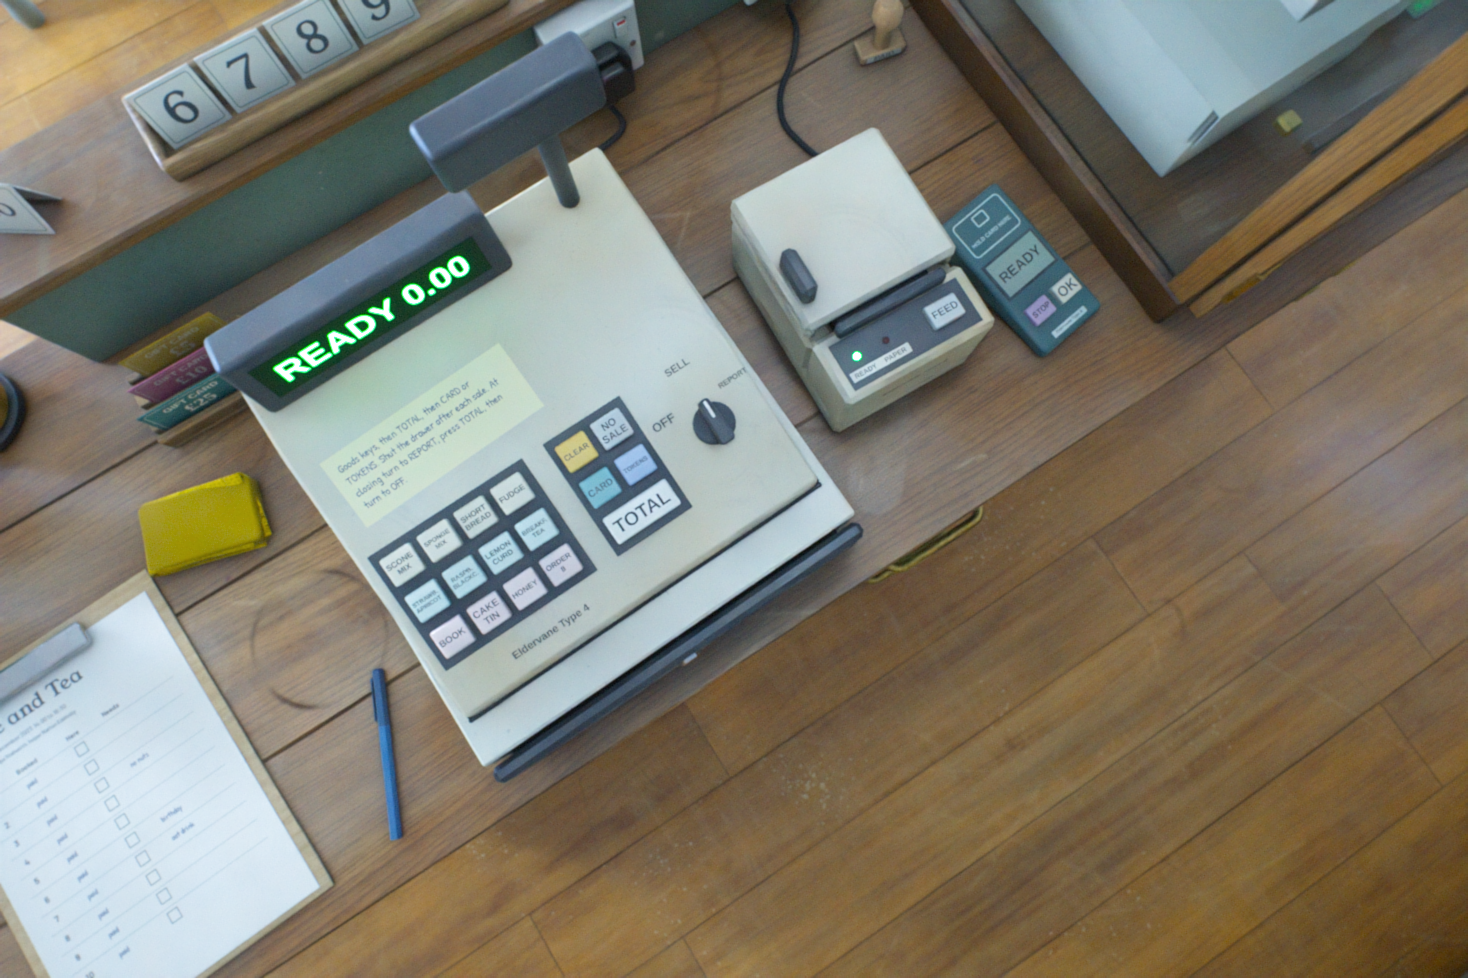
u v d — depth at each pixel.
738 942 1.579
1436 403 1.767
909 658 1.674
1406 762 1.640
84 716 0.755
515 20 0.725
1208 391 1.770
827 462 0.801
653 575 0.653
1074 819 1.619
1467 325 1.798
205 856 0.734
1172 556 1.709
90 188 0.694
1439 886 1.600
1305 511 1.726
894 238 0.711
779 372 0.817
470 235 0.597
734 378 0.660
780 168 0.855
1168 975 1.571
